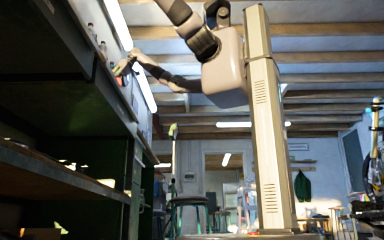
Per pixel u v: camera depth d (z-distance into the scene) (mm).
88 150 1672
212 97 1233
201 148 7415
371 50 4054
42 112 1227
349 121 6795
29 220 1440
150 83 4623
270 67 1142
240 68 1163
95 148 1675
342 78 4592
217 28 1378
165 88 5097
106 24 2842
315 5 3219
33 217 1549
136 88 4162
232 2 3165
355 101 5708
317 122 6839
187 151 7394
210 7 1347
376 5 3226
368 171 2904
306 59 4025
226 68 1150
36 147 1564
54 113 1239
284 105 5766
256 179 1035
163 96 5212
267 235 878
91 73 934
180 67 4436
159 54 4099
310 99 5598
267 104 1085
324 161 7241
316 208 6857
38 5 629
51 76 943
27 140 1509
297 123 6891
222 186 11319
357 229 6044
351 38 3790
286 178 995
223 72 1155
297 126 6892
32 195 1287
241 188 3664
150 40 3791
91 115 1265
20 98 1094
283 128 1098
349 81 4597
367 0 3154
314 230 6507
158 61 4056
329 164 7213
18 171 758
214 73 1172
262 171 1017
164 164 10208
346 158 7107
